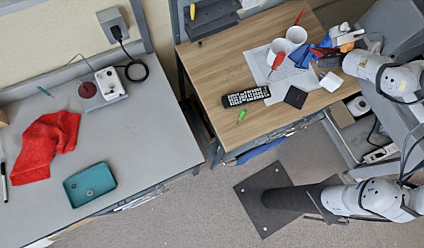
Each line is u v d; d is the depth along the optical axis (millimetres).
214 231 1737
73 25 840
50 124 999
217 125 1022
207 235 1729
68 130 1000
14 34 779
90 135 1003
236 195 1799
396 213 681
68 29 846
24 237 908
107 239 1700
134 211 1748
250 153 1291
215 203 1780
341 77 1094
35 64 924
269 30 1136
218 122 1025
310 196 995
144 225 1729
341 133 1718
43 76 974
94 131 1007
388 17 1051
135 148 997
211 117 1029
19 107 1019
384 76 671
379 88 699
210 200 1784
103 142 998
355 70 767
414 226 1798
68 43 900
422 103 1110
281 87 1072
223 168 1841
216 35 1120
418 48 1173
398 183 704
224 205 1779
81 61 995
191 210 1763
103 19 824
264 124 1031
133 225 1726
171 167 985
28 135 946
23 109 1017
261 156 1873
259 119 1035
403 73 635
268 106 1050
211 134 1680
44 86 1016
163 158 992
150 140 1007
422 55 1165
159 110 1038
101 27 836
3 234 908
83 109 1027
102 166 972
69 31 855
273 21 1147
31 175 954
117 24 852
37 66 936
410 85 632
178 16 946
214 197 1790
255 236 1739
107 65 1065
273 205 1566
